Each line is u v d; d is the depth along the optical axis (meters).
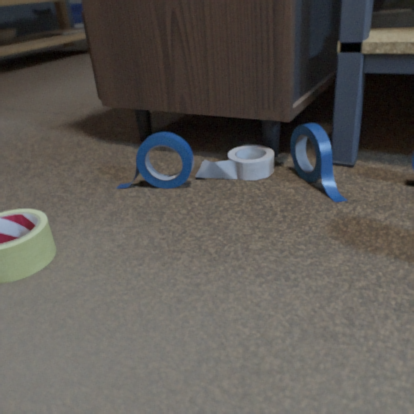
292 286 0.462
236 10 0.647
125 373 0.374
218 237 0.560
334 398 0.337
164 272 0.501
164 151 0.863
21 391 0.365
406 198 0.617
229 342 0.397
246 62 0.677
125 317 0.438
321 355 0.376
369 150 0.788
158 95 0.789
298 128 0.676
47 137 1.005
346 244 0.525
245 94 0.703
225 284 0.473
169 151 0.861
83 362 0.389
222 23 0.667
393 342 0.383
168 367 0.377
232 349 0.390
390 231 0.543
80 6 3.844
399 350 0.375
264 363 0.373
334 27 0.870
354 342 0.386
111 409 0.343
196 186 0.705
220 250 0.533
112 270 0.512
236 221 0.594
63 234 0.597
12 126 1.113
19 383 0.373
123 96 0.831
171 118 1.071
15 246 0.491
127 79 0.807
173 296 0.461
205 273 0.494
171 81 0.762
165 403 0.344
